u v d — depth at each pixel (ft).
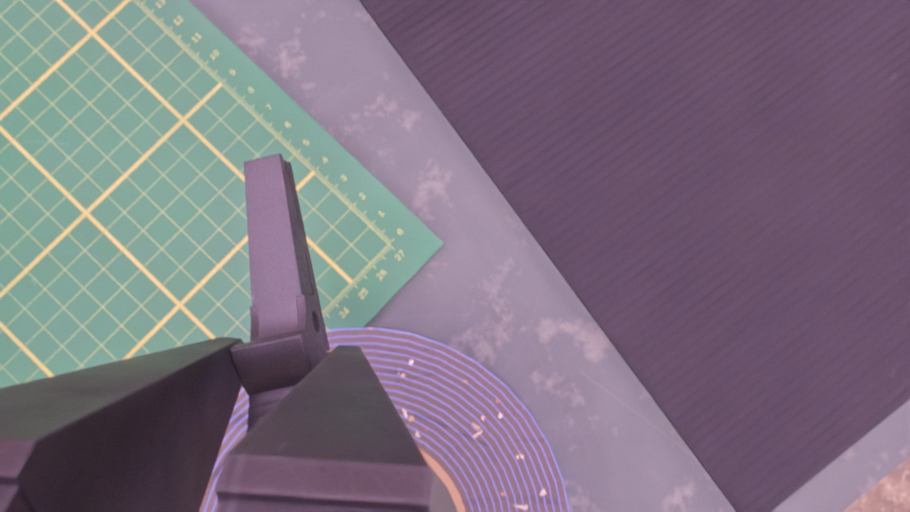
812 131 0.978
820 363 0.942
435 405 0.882
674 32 0.986
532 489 0.880
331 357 0.529
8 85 0.940
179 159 0.938
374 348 0.883
